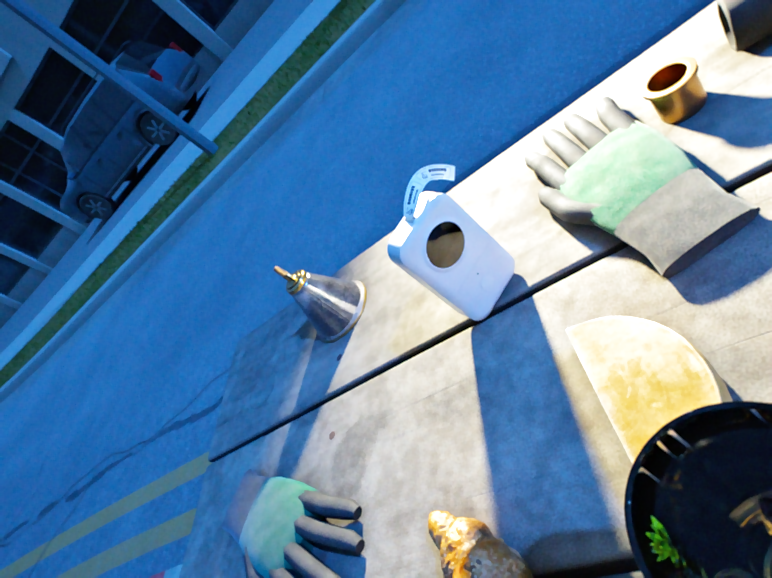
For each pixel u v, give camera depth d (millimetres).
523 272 490
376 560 436
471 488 407
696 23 503
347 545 444
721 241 365
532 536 352
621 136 456
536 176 552
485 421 431
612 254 431
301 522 492
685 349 318
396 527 439
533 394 412
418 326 561
